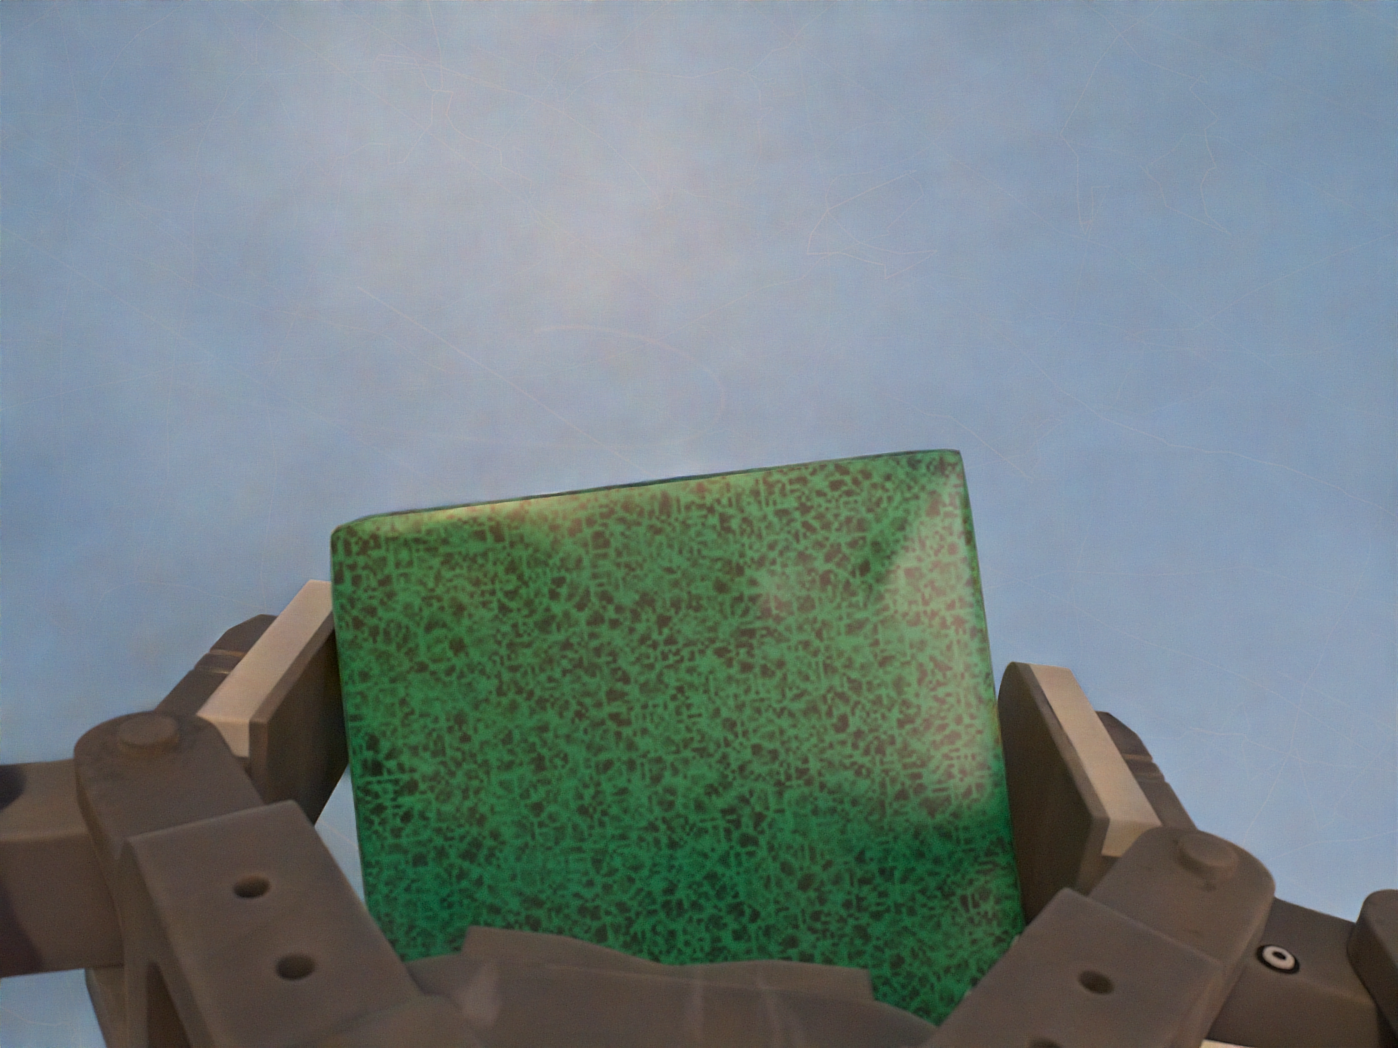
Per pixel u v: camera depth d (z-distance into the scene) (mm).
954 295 237
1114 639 223
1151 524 227
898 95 246
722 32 250
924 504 132
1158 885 106
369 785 129
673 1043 84
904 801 130
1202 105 243
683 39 250
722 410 234
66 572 233
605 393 236
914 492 132
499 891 129
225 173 248
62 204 248
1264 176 239
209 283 243
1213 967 88
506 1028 83
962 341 235
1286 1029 105
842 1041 86
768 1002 88
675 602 131
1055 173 241
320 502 233
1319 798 216
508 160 246
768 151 244
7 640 230
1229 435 229
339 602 130
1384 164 239
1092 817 118
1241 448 229
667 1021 86
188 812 100
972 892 130
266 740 118
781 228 241
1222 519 226
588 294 240
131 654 229
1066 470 229
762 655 131
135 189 248
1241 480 228
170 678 228
